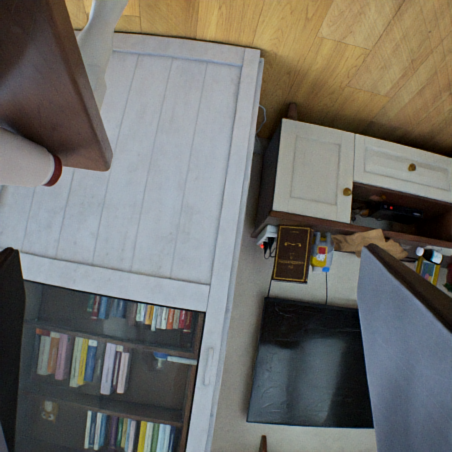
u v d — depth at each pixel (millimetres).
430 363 64
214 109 1460
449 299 68
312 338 1996
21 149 439
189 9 1343
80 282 1311
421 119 1766
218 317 1311
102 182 1391
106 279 1318
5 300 81
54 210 1365
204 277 1349
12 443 76
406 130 1891
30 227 1350
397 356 76
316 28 1343
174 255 1357
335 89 1689
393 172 1788
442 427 59
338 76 1595
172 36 1505
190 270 1351
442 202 1799
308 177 1745
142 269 1344
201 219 1383
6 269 82
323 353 1986
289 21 1333
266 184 1948
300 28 1359
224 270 1340
